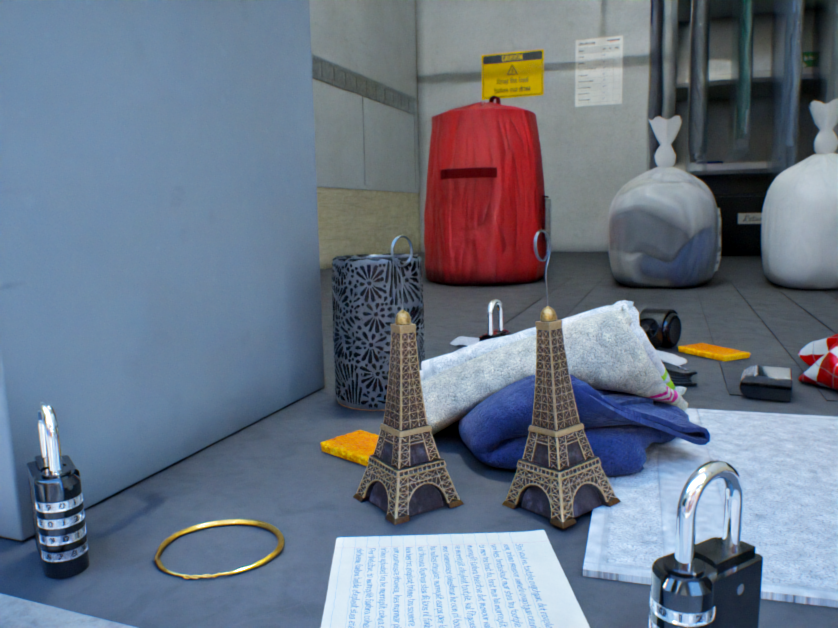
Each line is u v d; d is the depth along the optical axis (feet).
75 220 1.475
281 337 2.286
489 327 2.512
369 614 1.104
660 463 1.699
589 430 1.652
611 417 1.591
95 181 1.523
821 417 2.030
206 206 1.894
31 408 1.385
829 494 1.484
